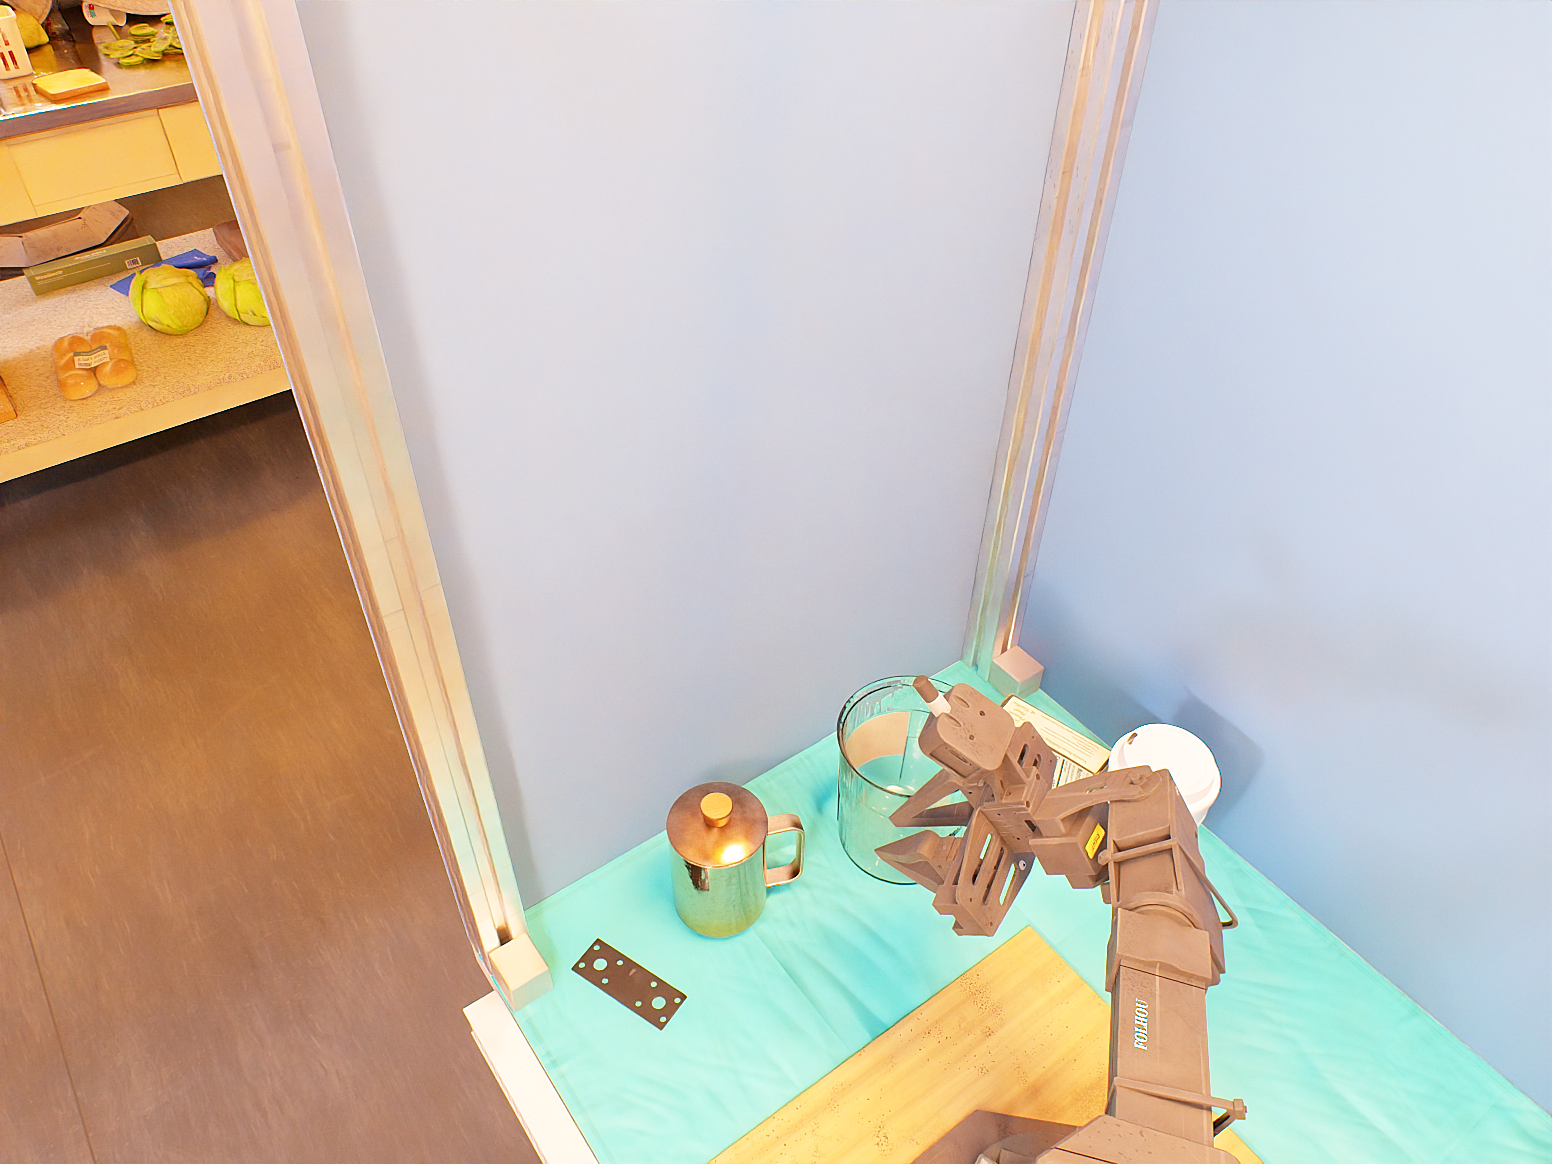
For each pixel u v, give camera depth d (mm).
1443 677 809
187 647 2370
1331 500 826
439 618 703
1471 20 633
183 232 3744
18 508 2695
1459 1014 917
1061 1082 891
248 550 2594
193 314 2776
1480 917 864
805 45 678
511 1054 914
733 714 1029
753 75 668
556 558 790
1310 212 753
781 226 744
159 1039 1759
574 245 660
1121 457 977
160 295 2723
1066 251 884
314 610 2454
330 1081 1714
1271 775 981
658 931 992
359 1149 1643
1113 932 592
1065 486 1049
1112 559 1036
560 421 725
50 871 1975
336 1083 1712
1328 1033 931
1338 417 795
